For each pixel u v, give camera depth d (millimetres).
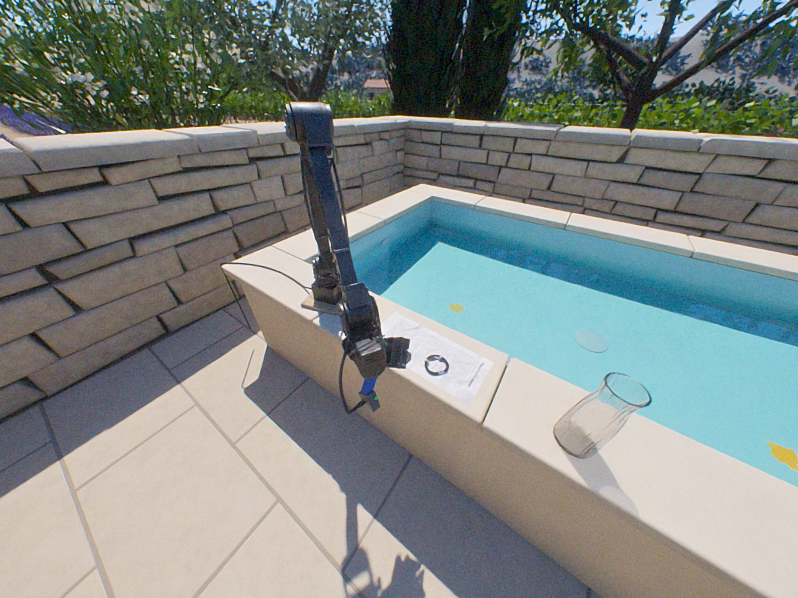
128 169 1104
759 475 515
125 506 867
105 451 999
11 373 1050
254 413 1128
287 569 758
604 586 686
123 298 1256
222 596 715
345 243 519
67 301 1143
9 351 1025
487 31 4303
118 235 1158
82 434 1047
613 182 1885
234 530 823
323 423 1098
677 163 1655
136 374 1273
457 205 1902
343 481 934
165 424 1083
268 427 1082
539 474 606
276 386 1233
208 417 1112
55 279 1091
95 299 1170
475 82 5305
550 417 603
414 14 3937
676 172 1709
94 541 799
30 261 982
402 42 4340
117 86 2039
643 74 3739
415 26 4040
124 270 1213
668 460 534
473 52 5141
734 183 1564
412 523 844
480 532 829
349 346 548
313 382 1255
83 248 1090
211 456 991
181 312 1487
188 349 1404
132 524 831
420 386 664
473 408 617
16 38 1676
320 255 770
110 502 875
